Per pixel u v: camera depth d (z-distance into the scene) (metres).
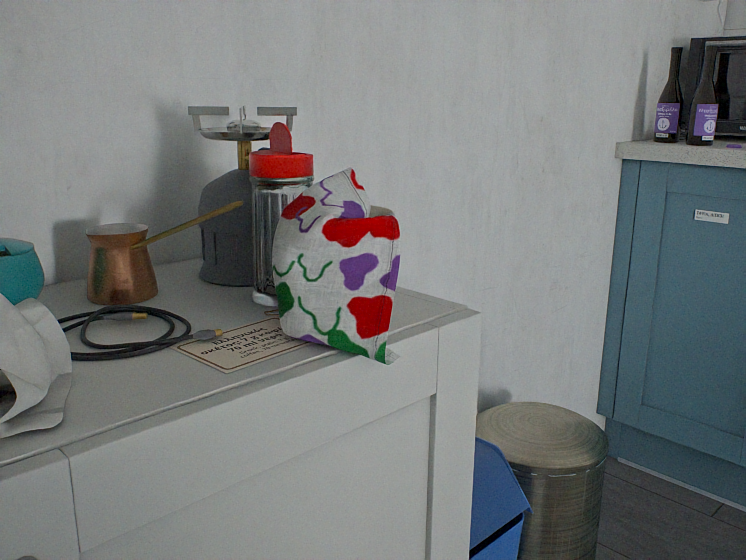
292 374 0.559
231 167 0.943
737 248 1.596
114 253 0.715
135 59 0.821
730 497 1.768
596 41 1.552
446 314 0.712
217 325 0.666
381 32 1.089
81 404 0.498
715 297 1.651
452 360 0.700
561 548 1.275
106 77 0.801
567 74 1.494
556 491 1.242
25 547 0.422
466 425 0.742
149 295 0.741
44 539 0.429
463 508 0.770
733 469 1.750
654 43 1.753
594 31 1.538
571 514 1.261
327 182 0.654
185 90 0.874
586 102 1.573
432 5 1.159
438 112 1.222
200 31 0.873
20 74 0.737
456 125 1.263
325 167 1.062
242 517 0.552
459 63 1.236
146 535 0.491
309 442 0.578
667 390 1.777
